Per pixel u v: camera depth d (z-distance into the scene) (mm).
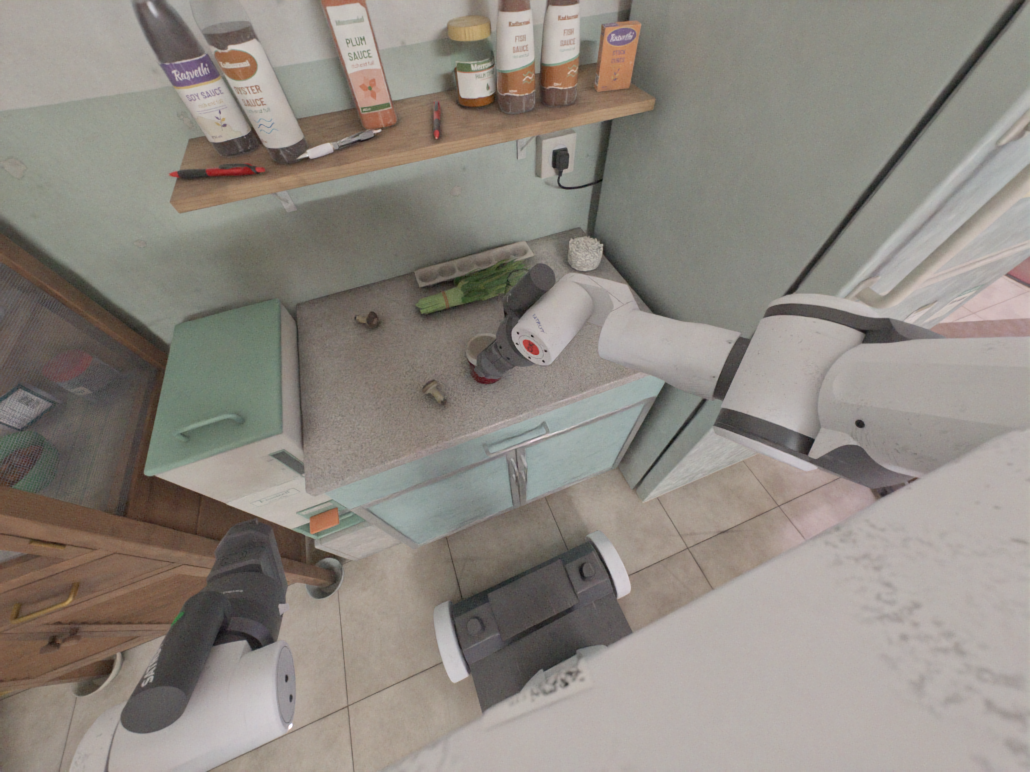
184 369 703
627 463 1321
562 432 890
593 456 1161
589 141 859
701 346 342
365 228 828
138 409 746
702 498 1374
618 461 1299
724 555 1262
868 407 226
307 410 728
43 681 977
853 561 60
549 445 942
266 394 662
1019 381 167
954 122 337
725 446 1028
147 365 794
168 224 688
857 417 234
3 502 467
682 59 583
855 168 417
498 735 52
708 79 552
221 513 846
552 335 427
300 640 1174
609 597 1062
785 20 435
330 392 751
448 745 53
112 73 524
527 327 426
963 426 181
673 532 1311
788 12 430
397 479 759
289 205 731
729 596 61
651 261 820
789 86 454
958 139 338
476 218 909
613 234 930
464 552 1302
